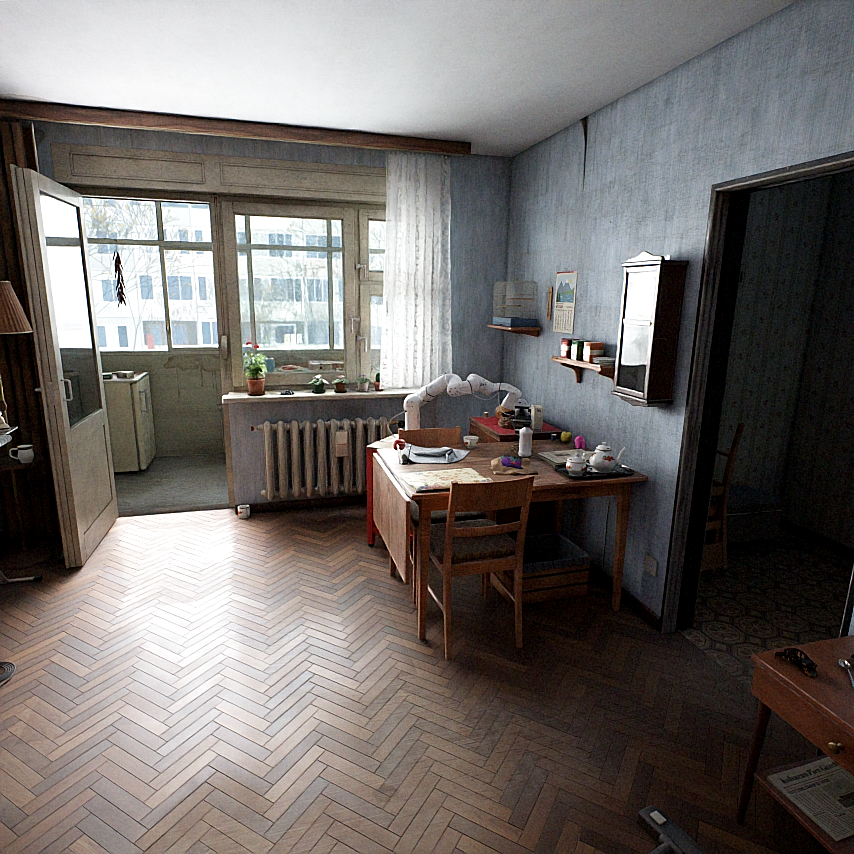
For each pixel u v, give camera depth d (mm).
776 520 3662
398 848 1704
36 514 3680
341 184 3952
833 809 1619
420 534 2621
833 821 1581
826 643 1749
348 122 3447
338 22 2183
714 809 1852
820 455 3848
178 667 2510
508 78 2714
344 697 2340
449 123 3434
